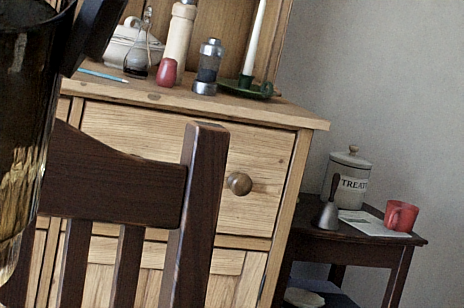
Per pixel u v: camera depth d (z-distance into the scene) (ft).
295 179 7.145
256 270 7.230
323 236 7.686
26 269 2.678
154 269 6.902
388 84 9.090
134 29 7.258
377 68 8.996
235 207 7.022
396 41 9.001
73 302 2.748
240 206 7.036
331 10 8.648
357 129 9.085
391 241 7.926
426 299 9.981
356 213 8.520
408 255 8.168
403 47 9.049
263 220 7.142
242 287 7.221
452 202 9.772
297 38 8.589
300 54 8.643
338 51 8.786
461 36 9.280
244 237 7.116
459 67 9.366
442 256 9.910
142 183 2.778
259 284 7.273
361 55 8.892
